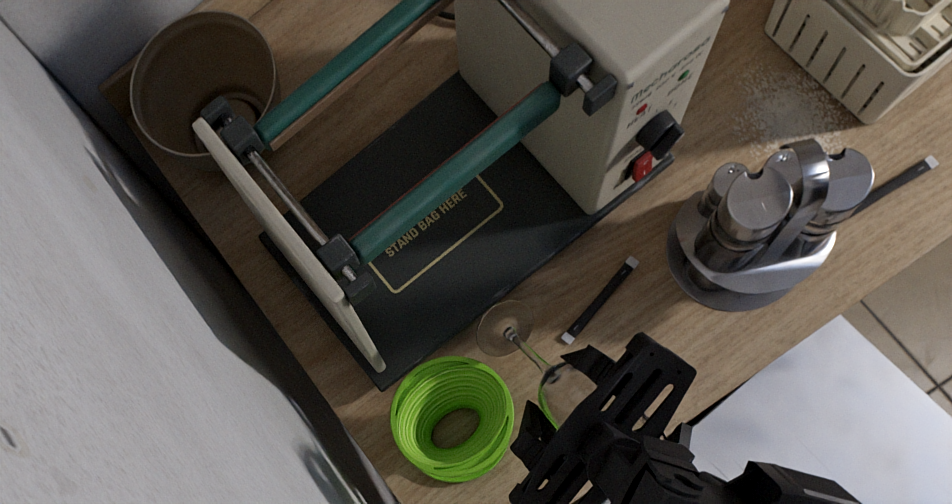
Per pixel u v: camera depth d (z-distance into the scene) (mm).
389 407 922
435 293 899
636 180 822
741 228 709
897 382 965
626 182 846
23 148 482
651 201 891
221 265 1394
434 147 917
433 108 922
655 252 885
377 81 965
